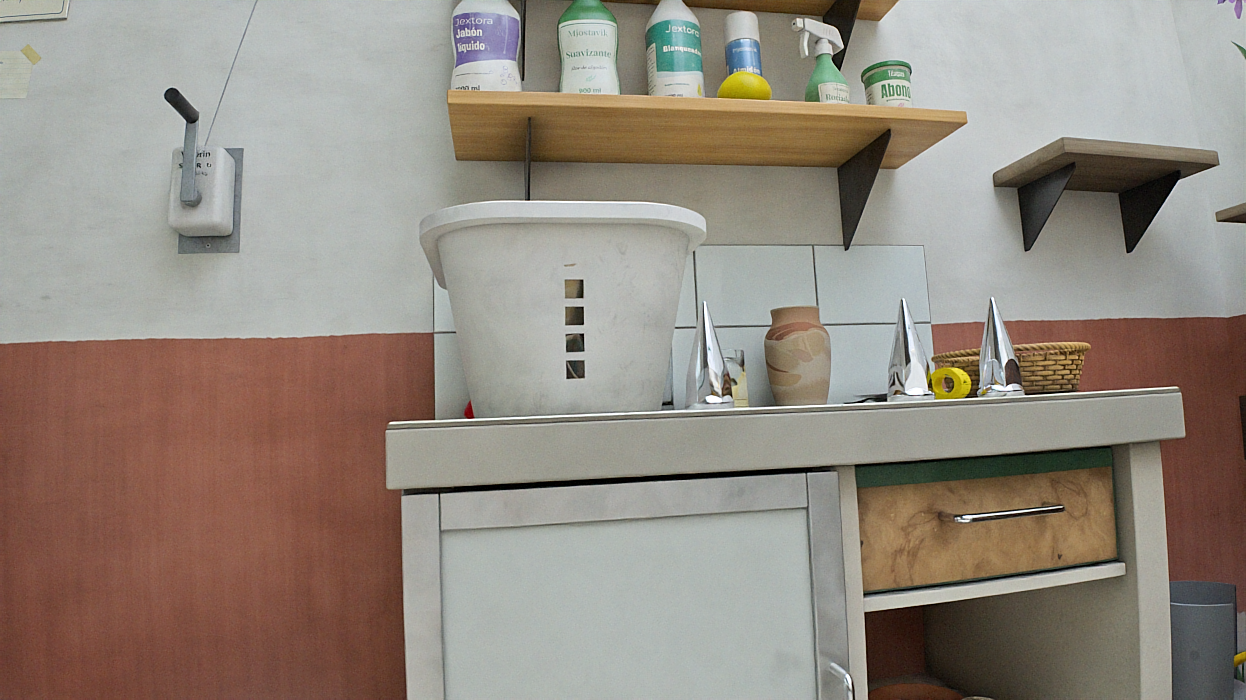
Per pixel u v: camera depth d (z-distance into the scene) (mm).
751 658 716
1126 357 1425
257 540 1121
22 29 1147
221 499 1119
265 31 1218
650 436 708
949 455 758
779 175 1342
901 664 1269
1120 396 805
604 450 699
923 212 1383
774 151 1263
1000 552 814
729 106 1092
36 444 1079
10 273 1101
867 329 1328
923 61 1426
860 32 1410
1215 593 1011
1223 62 1449
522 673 679
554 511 696
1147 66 1531
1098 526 840
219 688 1083
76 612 1059
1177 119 1528
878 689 1143
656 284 798
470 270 772
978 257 1392
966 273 1383
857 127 1168
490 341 775
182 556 1098
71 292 1115
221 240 1162
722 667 710
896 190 1379
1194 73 1528
